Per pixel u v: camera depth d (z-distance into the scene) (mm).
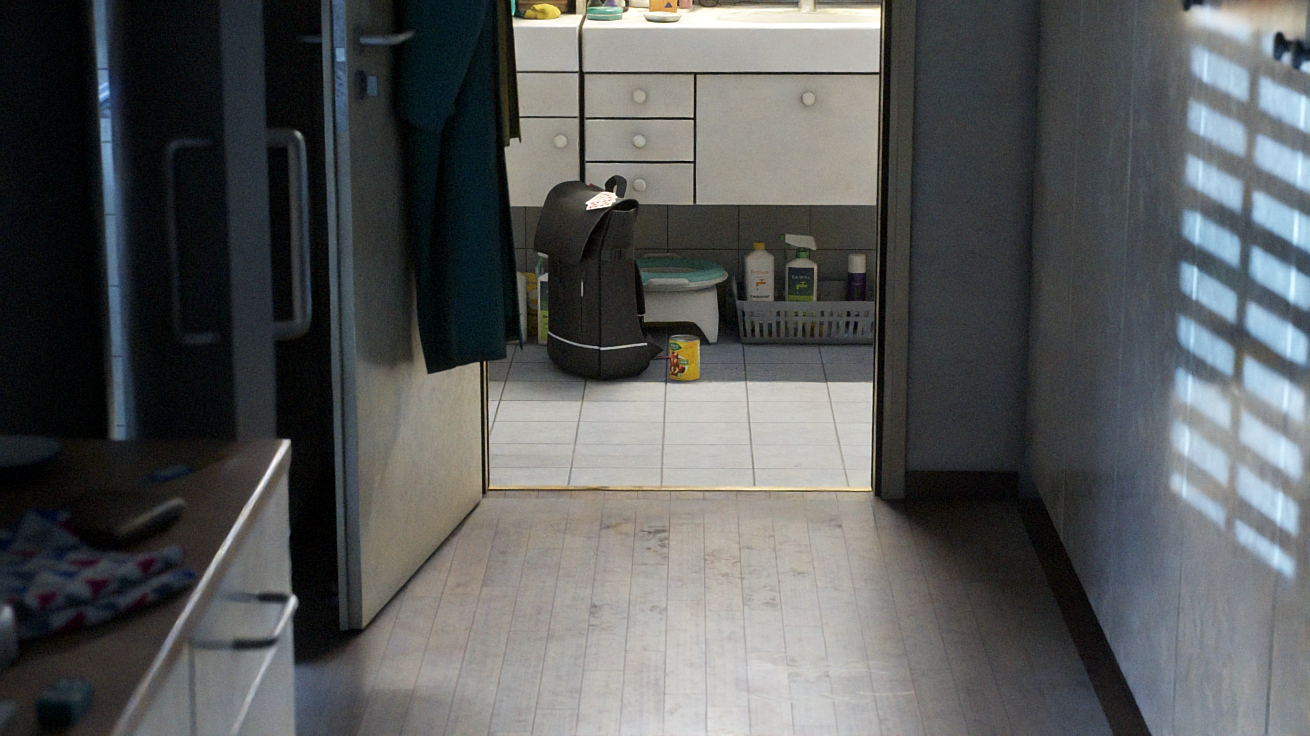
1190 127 3621
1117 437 4236
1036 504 5406
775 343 6858
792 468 5676
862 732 4151
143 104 3049
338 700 4291
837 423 6056
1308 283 2925
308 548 5107
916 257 5333
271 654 2443
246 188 2549
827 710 4247
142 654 1918
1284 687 3036
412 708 4255
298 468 5103
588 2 6883
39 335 3073
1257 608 3182
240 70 2521
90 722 1784
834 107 6640
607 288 6398
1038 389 5198
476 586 4875
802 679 4388
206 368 2751
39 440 2425
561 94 6627
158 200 2993
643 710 4246
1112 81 4296
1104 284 4371
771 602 4784
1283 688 3041
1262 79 3165
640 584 4887
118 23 3203
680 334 6977
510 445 5863
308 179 5222
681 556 5057
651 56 6601
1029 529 5233
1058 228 4922
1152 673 3903
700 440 5906
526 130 6650
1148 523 3942
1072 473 4730
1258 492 3179
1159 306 3856
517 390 6367
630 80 6631
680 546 5120
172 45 2804
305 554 5069
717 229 7286
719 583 4893
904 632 4622
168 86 2853
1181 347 3682
